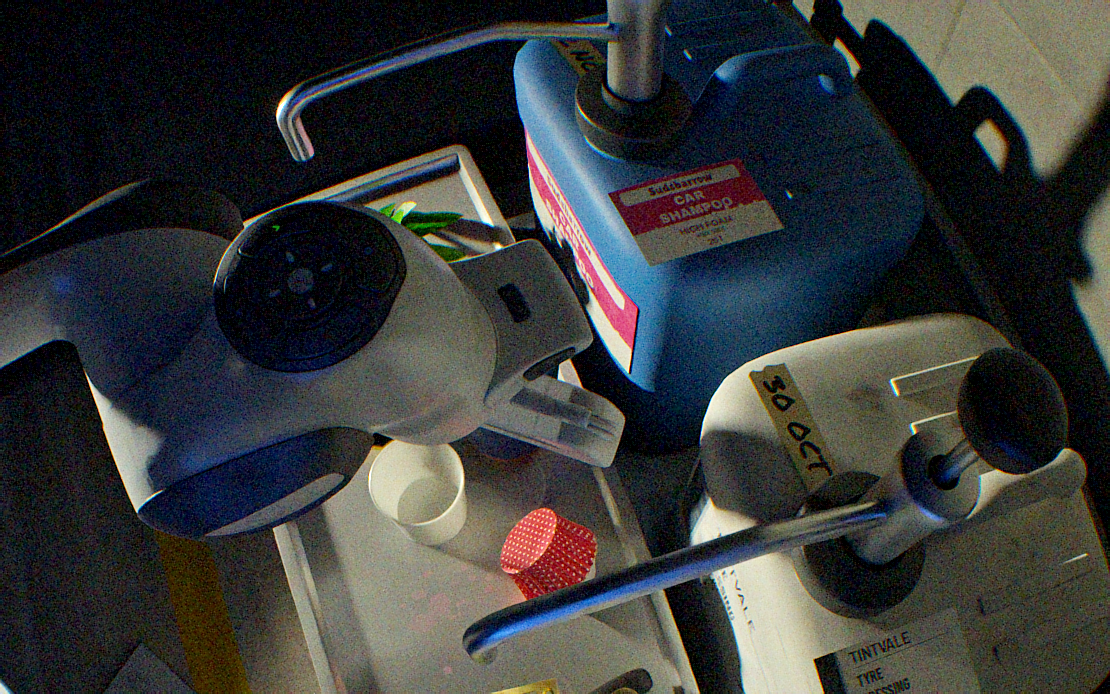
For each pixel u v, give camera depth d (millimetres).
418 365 343
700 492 585
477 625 369
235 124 1605
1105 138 336
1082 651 432
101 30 1729
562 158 542
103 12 1740
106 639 1517
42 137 1705
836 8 547
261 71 1614
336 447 374
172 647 1492
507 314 429
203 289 369
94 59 1715
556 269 430
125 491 1542
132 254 364
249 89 1613
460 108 1518
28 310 371
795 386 481
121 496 1543
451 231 739
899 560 419
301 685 1445
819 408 478
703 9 520
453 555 706
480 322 407
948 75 461
